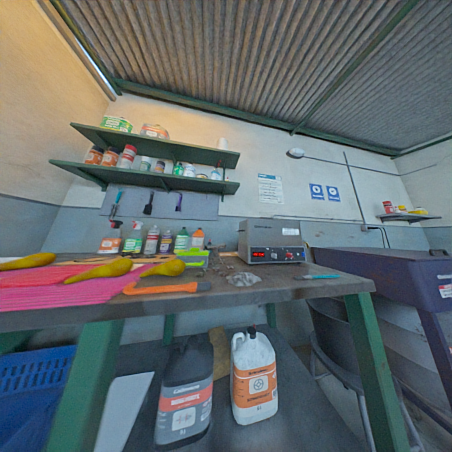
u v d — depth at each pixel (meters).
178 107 1.166
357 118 1.282
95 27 0.741
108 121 0.781
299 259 0.525
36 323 0.183
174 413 0.338
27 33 0.565
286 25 0.699
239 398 0.382
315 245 1.089
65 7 0.681
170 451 0.321
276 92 1.057
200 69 0.915
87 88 0.837
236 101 1.141
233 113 1.216
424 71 0.883
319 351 0.538
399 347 0.640
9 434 0.340
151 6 0.659
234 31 0.742
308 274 0.389
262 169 1.192
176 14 0.682
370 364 0.305
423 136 1.472
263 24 0.697
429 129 1.364
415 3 0.566
